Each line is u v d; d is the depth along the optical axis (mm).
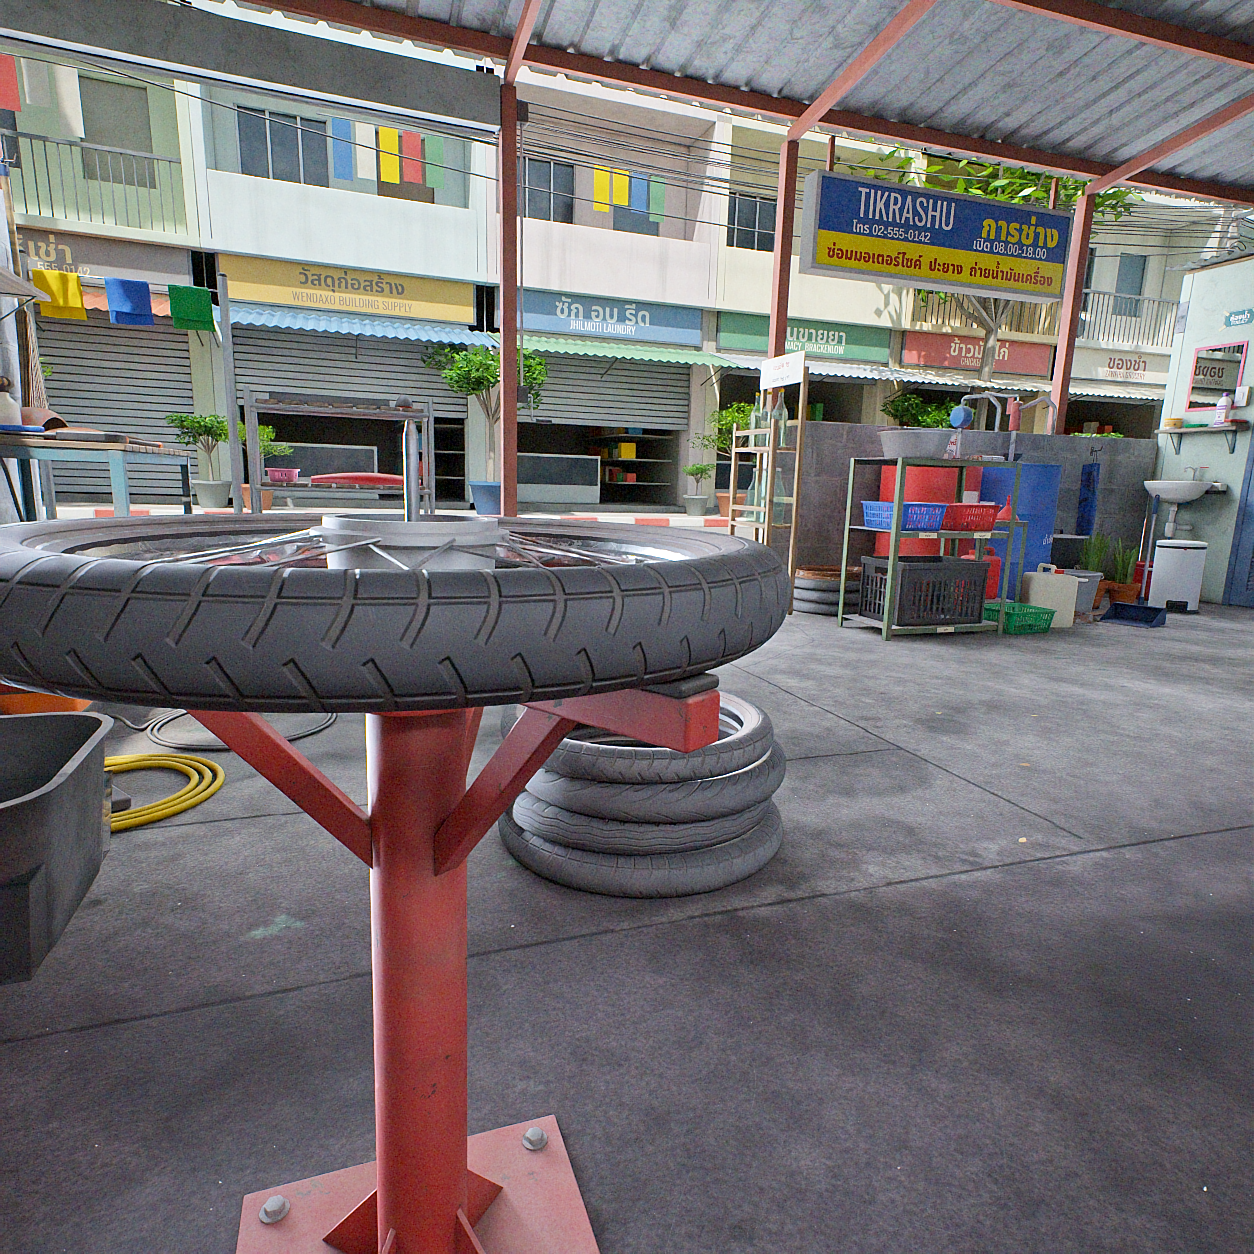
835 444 5003
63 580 356
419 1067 655
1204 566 5610
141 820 1664
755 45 4004
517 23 3823
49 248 11107
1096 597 5111
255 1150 892
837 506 5087
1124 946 1339
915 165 15076
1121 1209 856
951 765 2169
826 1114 962
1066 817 1852
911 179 15071
